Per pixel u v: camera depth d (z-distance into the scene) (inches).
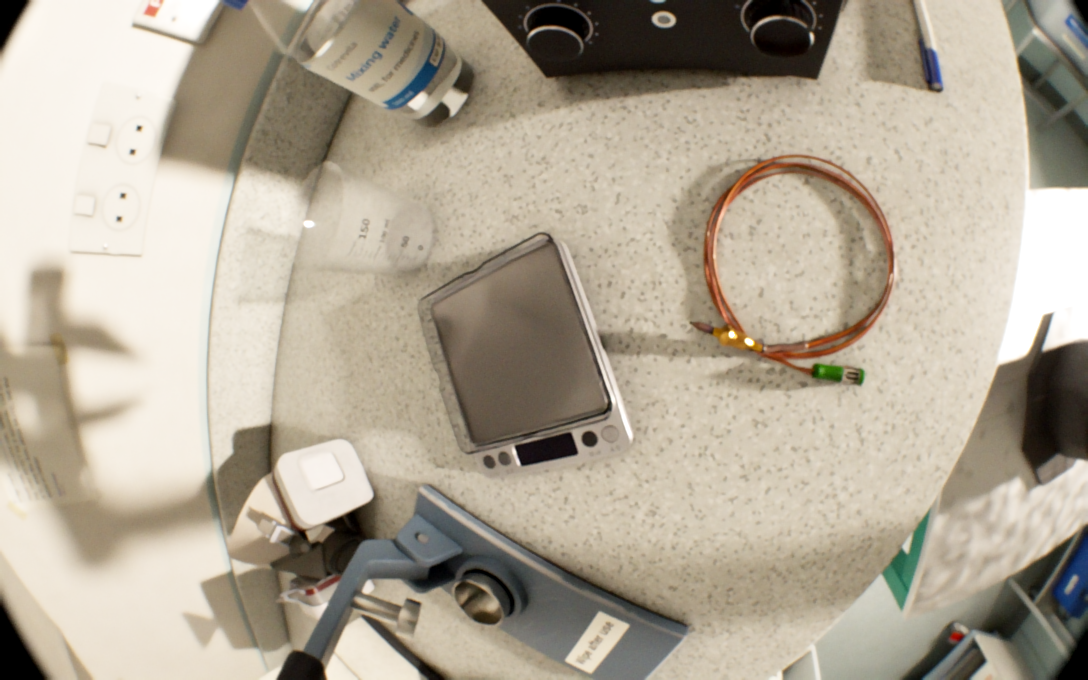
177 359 10.16
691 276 6.95
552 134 8.14
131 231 6.57
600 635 7.27
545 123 8.21
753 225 6.38
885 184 5.05
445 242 9.52
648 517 7.35
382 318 10.66
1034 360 5.41
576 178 7.92
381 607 6.46
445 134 9.56
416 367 10.06
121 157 5.16
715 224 6.58
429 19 10.10
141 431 8.79
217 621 13.51
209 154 8.58
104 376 6.79
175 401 10.40
